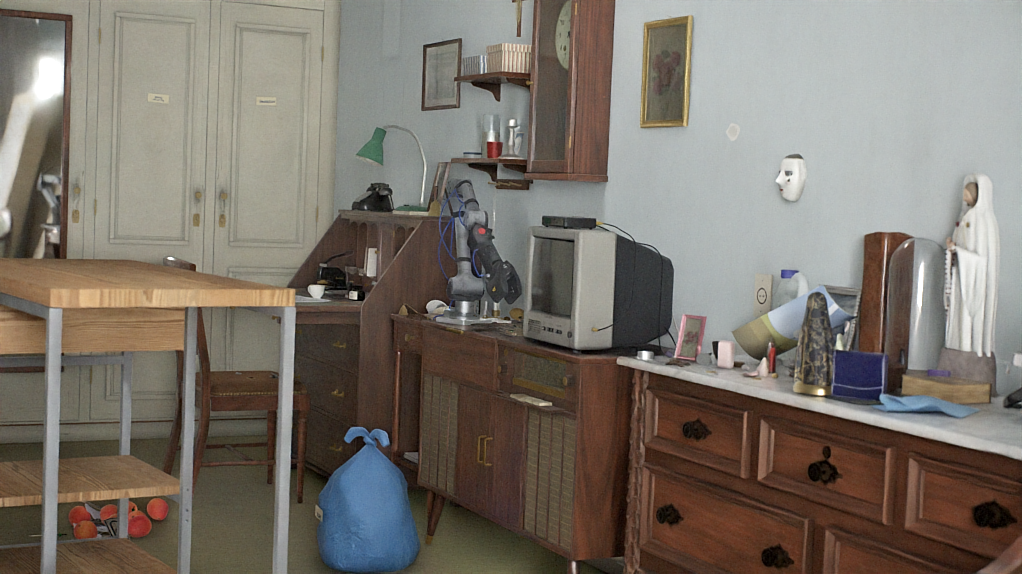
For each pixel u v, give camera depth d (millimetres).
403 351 5570
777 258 4087
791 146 4036
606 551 4225
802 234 3989
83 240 6795
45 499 2867
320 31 7200
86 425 6892
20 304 3020
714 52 4371
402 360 5652
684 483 3544
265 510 5590
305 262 6401
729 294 4289
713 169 4369
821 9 3928
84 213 6785
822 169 3917
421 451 5163
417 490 6082
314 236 7261
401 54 6541
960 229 3271
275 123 7134
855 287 3792
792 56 4037
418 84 6365
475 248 4930
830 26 3894
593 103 4875
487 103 5751
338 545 4695
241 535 5179
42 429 6808
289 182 7185
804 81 3989
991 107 3377
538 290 4469
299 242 7221
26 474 3664
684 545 3554
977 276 3230
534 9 5079
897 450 2892
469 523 5517
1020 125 3298
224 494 5845
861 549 2972
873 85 3739
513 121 5347
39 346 3412
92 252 6813
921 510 2823
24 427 6773
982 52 3404
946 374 3220
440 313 5427
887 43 3694
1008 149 3329
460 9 5986
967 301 3239
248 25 7035
